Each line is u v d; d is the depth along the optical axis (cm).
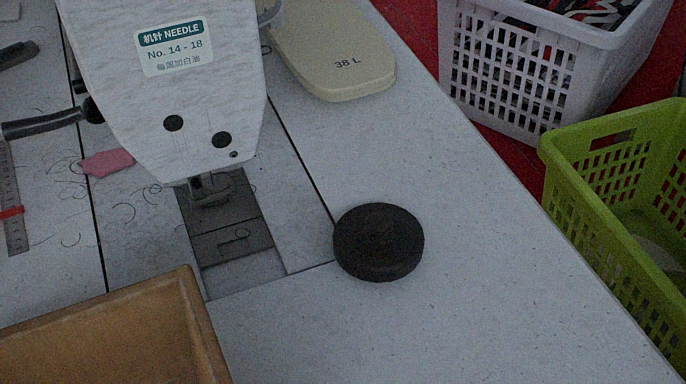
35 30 74.0
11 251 51.6
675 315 101.6
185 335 36.2
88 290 49.0
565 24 138.1
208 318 31.0
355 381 43.4
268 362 44.5
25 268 50.5
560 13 173.2
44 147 60.2
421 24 211.1
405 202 54.3
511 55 164.1
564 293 47.7
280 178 56.6
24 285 49.4
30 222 53.8
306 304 47.7
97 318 32.4
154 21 36.9
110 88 38.8
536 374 43.4
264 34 72.0
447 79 174.1
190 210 54.3
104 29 36.1
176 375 38.4
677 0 218.3
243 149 45.9
